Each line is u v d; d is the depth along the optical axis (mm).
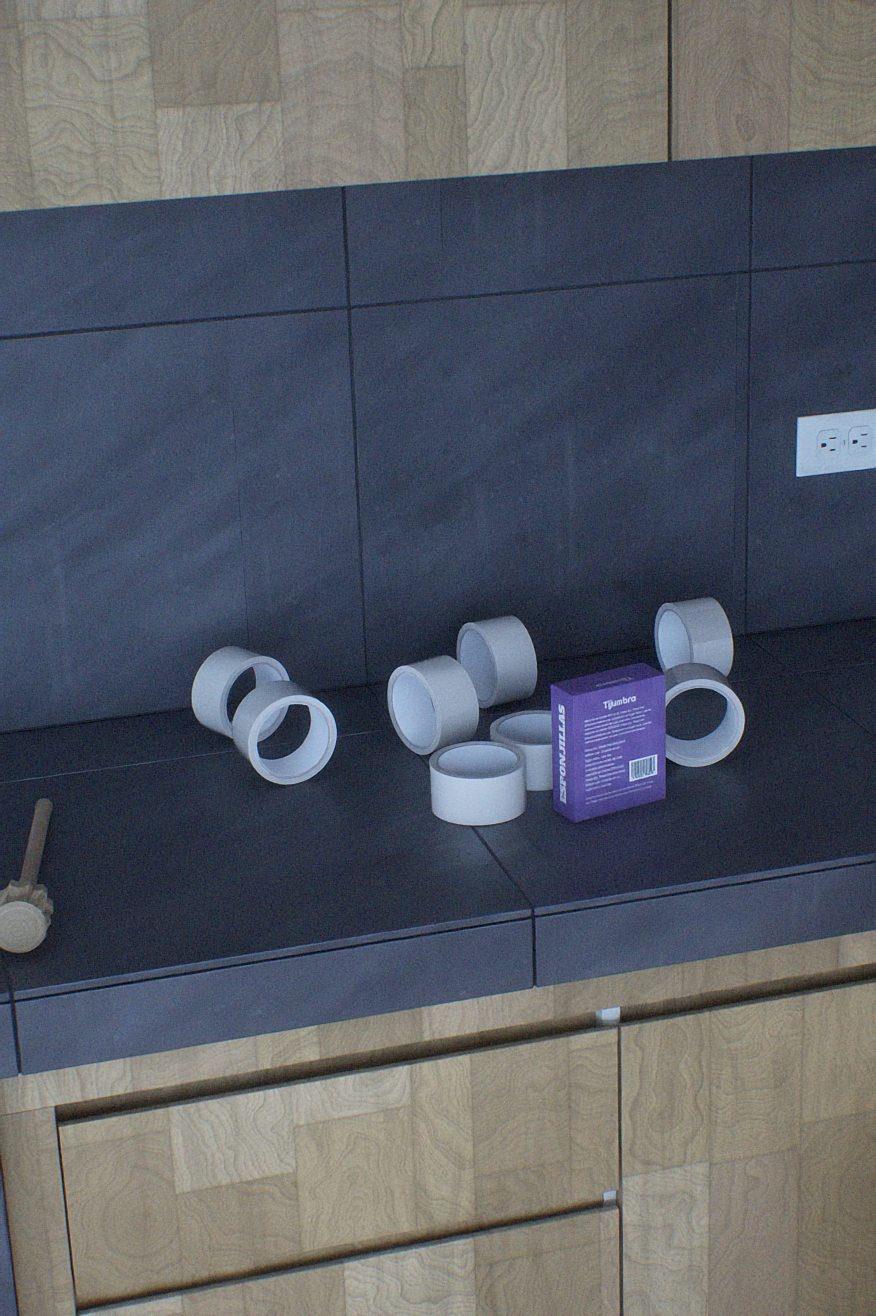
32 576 2386
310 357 2394
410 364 2427
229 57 1945
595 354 2483
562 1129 2119
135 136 1944
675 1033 2120
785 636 2639
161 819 2207
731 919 2061
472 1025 2055
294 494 2438
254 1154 2035
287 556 2458
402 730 2356
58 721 2446
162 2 1915
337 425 2426
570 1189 2144
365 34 1971
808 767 2275
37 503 2362
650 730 2179
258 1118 2024
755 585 2631
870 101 2122
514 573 2540
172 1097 2038
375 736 2391
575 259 2441
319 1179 2062
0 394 2315
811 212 2500
